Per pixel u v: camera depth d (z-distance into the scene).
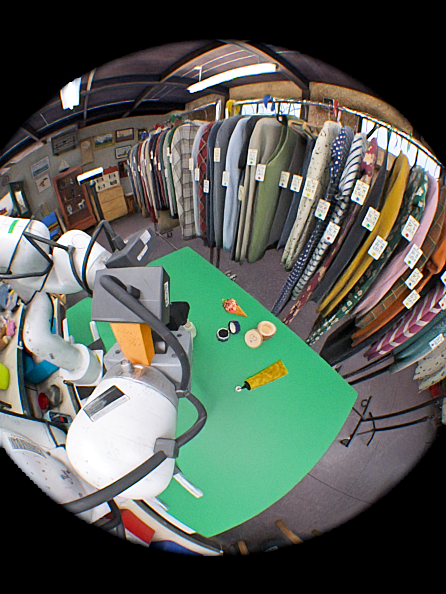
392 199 0.142
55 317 1.056
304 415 0.349
